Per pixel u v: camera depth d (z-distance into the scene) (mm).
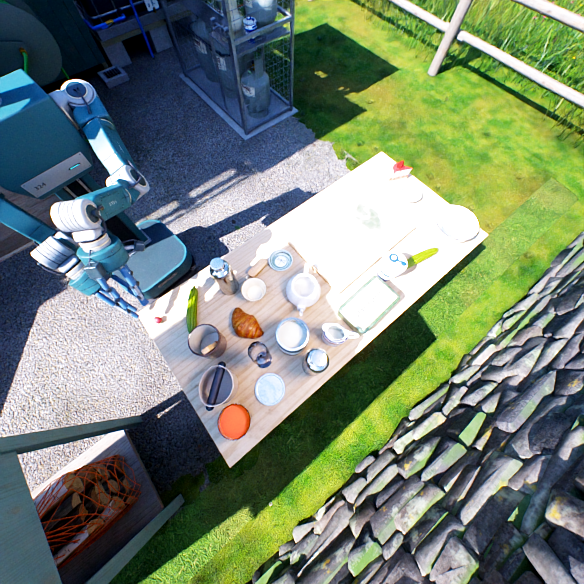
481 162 2307
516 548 695
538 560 606
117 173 834
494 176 2246
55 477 1321
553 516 660
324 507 1333
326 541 1167
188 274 1771
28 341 1704
